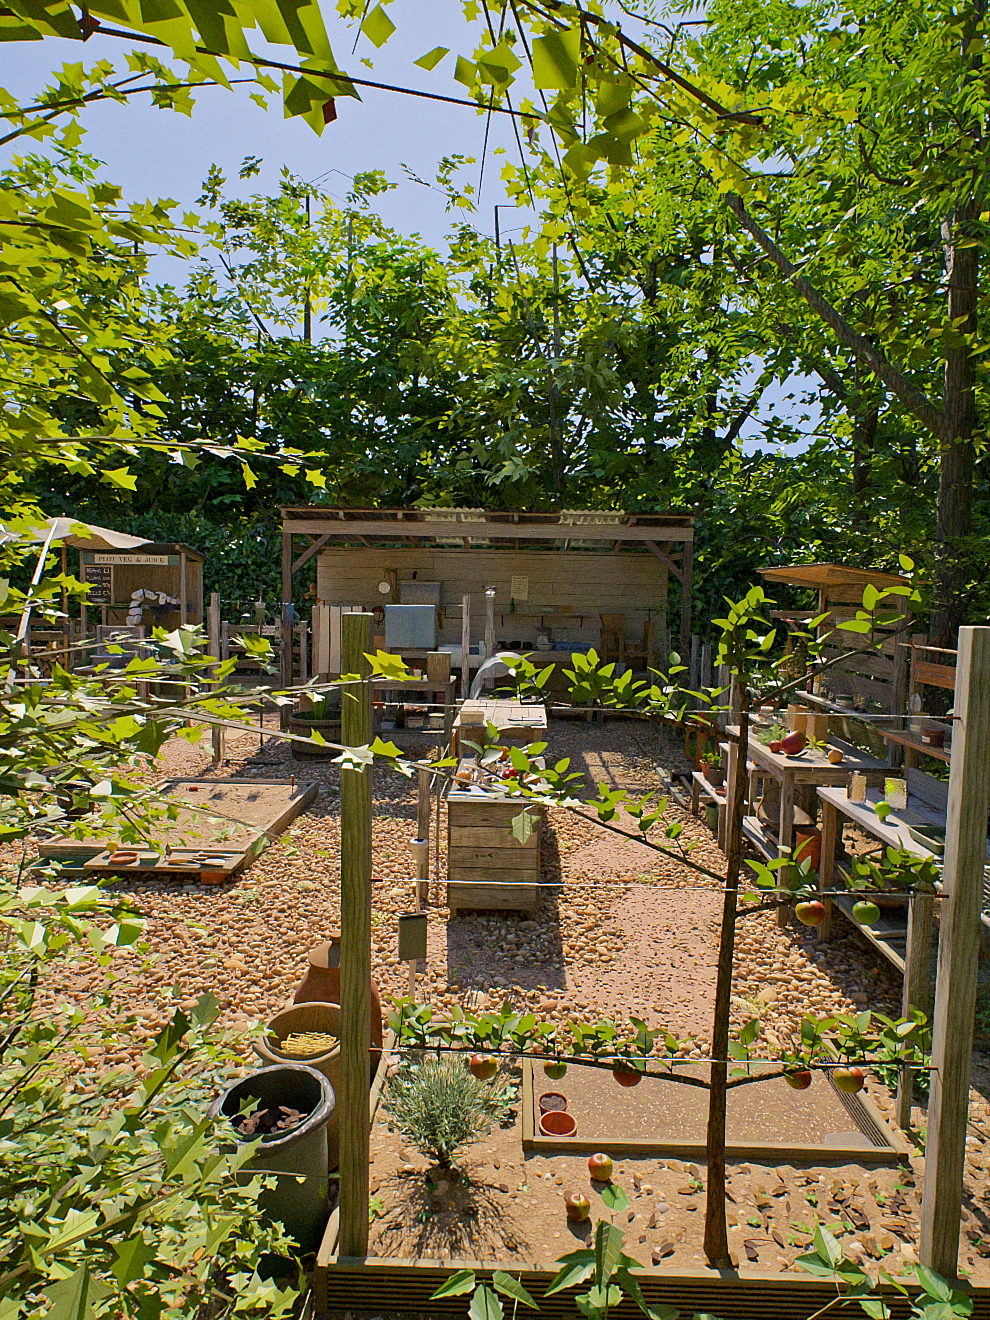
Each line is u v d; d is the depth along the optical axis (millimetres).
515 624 10360
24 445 586
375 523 8850
